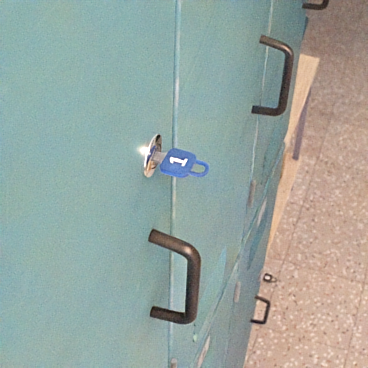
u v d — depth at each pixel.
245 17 0.611
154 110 0.420
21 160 0.266
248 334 1.645
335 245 2.319
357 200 2.499
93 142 0.336
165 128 0.455
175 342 0.703
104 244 0.395
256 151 0.905
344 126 2.851
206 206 0.666
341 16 3.649
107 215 0.387
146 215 0.466
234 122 0.694
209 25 0.494
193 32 0.458
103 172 0.362
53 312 0.341
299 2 0.952
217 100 0.588
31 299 0.310
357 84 3.112
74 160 0.319
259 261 1.374
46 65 0.264
